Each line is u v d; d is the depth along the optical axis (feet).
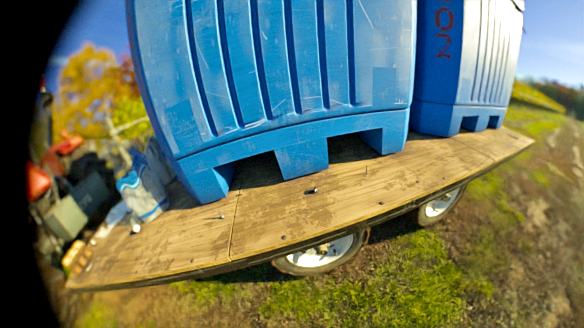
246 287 2.504
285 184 2.043
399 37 1.562
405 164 2.360
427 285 2.565
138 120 6.918
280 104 1.510
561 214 3.315
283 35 1.146
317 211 1.652
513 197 4.268
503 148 2.918
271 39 1.123
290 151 1.854
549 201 3.889
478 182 5.051
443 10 1.805
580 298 1.266
